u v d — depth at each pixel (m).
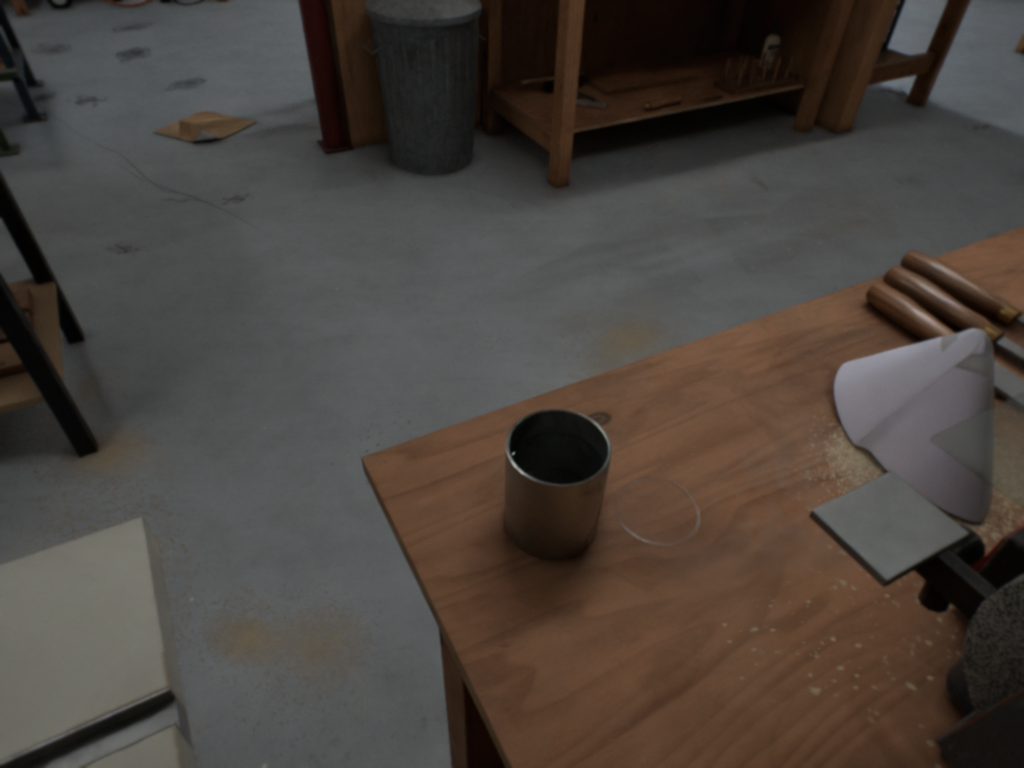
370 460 0.569
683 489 0.554
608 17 3.183
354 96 2.847
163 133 3.011
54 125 3.048
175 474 1.583
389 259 2.304
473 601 0.474
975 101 3.584
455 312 2.087
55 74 3.526
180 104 3.283
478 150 2.991
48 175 2.688
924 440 0.540
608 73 3.129
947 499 0.535
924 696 0.435
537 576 0.490
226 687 1.222
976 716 0.306
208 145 2.946
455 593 0.479
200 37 4.077
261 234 2.403
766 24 3.385
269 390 1.804
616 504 0.541
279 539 1.457
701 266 2.322
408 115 2.637
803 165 2.954
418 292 2.163
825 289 2.234
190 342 1.945
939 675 0.445
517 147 3.026
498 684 0.432
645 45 3.369
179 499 1.530
